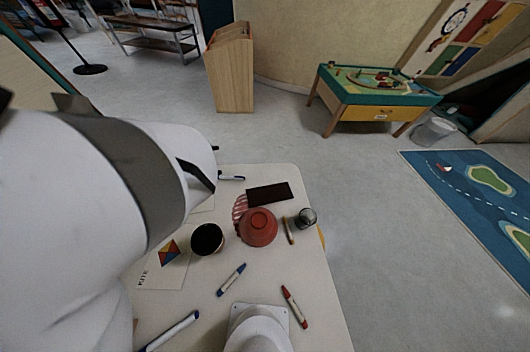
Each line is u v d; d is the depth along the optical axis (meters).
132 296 0.293
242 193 0.455
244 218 0.377
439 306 0.739
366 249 0.877
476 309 0.744
